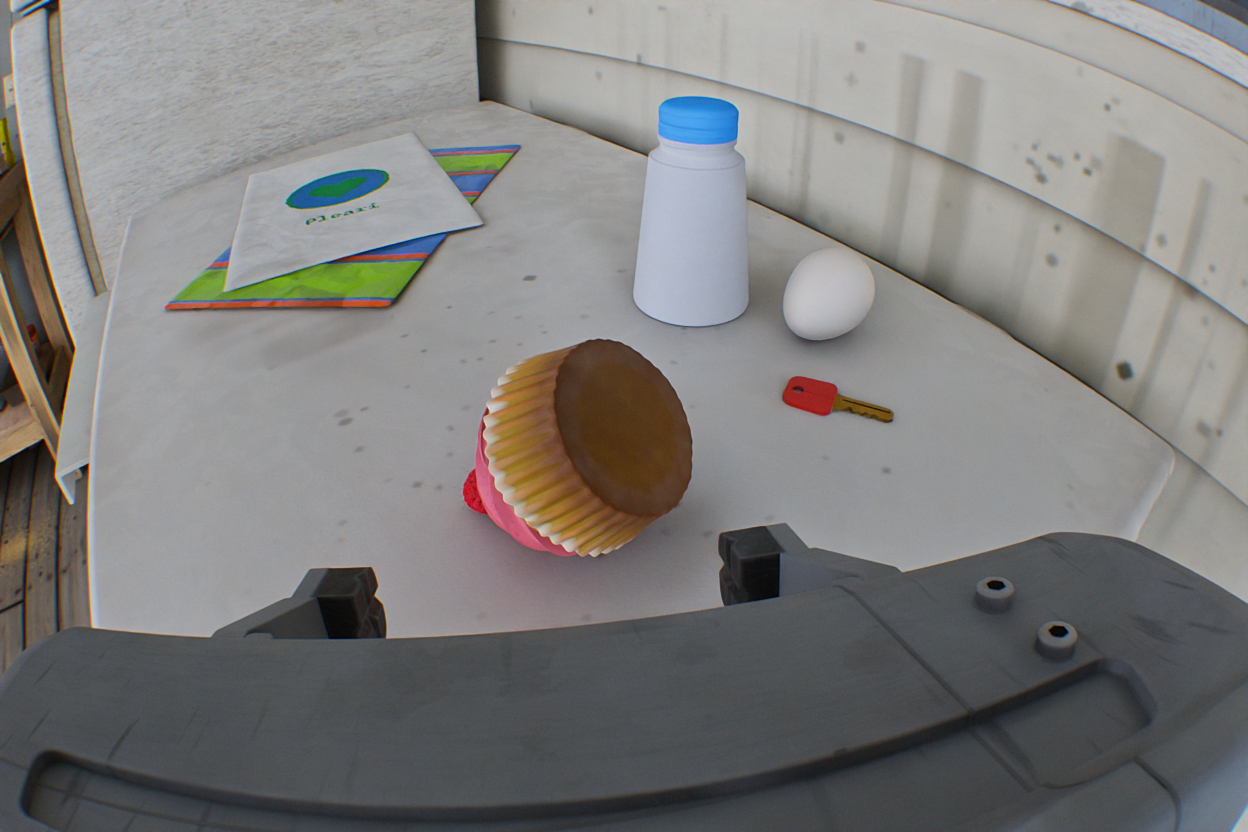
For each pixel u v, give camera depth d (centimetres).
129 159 61.0
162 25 54.5
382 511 25.0
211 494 25.3
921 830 5.1
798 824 5.6
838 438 28.4
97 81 52.3
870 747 6.3
